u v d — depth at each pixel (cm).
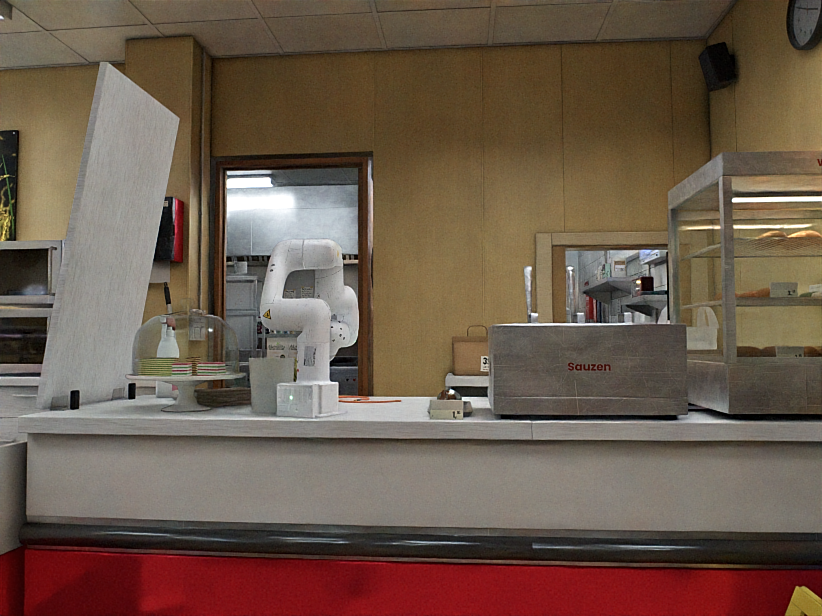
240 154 393.6
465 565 151.6
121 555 158.9
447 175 381.9
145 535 156.1
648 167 371.8
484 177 380.0
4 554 157.8
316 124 390.2
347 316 191.4
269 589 155.3
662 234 367.3
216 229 392.8
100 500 160.5
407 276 381.3
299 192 729.3
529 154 378.3
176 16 346.6
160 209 214.7
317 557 155.6
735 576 146.1
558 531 151.0
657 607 147.3
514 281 375.7
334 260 177.4
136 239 202.9
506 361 152.8
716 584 146.3
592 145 375.2
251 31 364.5
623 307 576.6
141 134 195.3
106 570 159.1
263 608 155.2
